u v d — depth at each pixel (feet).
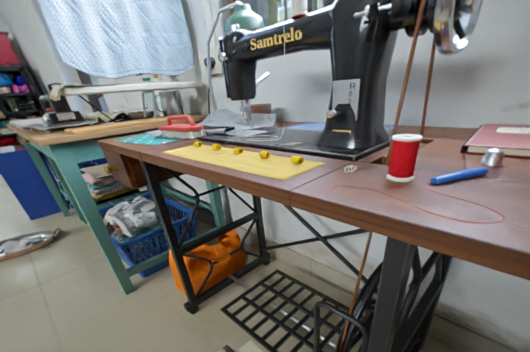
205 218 5.110
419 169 0.994
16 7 8.538
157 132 2.532
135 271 3.446
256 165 1.204
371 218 0.707
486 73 1.559
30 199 5.749
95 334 2.912
